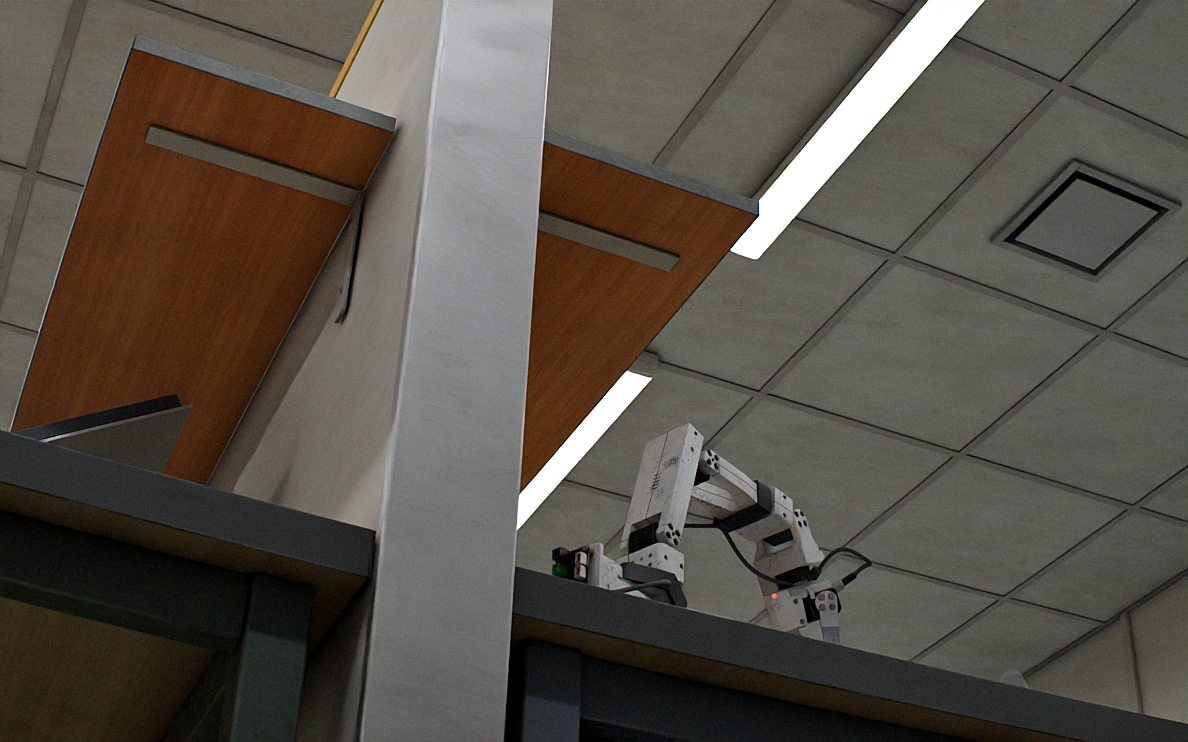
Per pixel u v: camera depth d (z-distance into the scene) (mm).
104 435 1505
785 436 4226
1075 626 5060
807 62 3163
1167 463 4279
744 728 1246
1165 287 3671
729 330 3869
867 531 4597
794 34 3105
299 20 3114
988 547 4664
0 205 3580
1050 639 5137
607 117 3307
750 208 1576
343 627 1182
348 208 1587
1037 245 3557
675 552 1421
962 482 4382
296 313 1726
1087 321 3792
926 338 3868
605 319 1717
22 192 3535
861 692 1264
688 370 3997
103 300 1719
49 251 3708
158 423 1539
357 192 1562
